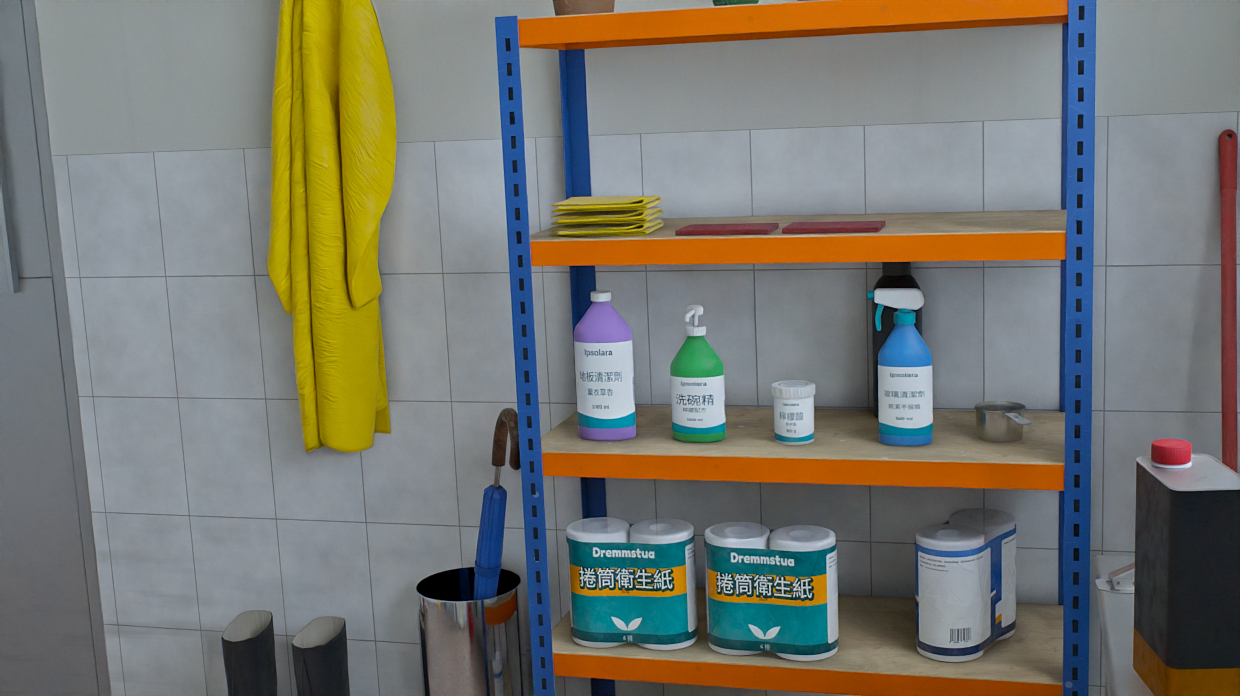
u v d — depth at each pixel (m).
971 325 2.543
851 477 2.281
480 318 2.785
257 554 3.010
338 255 2.708
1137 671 1.289
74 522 3.122
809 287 2.607
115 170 2.938
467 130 2.725
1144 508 1.251
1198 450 2.480
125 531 3.086
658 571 2.429
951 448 2.310
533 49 2.663
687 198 2.637
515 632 2.712
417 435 2.865
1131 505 2.526
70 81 2.929
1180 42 2.374
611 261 2.322
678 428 2.432
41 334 3.059
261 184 2.857
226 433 2.979
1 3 2.944
